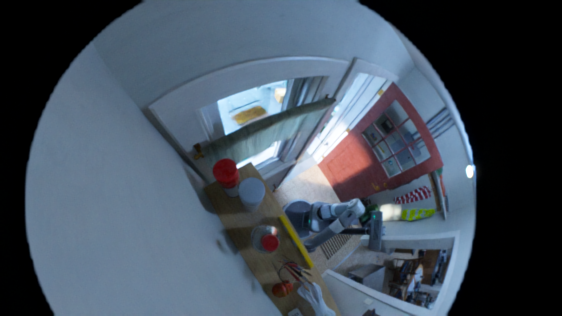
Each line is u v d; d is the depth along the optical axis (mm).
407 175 803
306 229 1938
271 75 271
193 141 370
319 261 2095
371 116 911
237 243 503
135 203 102
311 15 82
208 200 506
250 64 214
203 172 563
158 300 67
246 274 380
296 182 2336
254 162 1151
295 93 514
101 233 50
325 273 1993
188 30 89
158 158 211
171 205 182
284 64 240
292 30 141
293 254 495
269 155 1164
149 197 132
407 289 1174
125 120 123
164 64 135
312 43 186
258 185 335
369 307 780
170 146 336
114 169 84
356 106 1037
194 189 379
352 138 1347
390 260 2025
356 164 1513
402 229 1269
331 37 153
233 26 112
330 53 225
